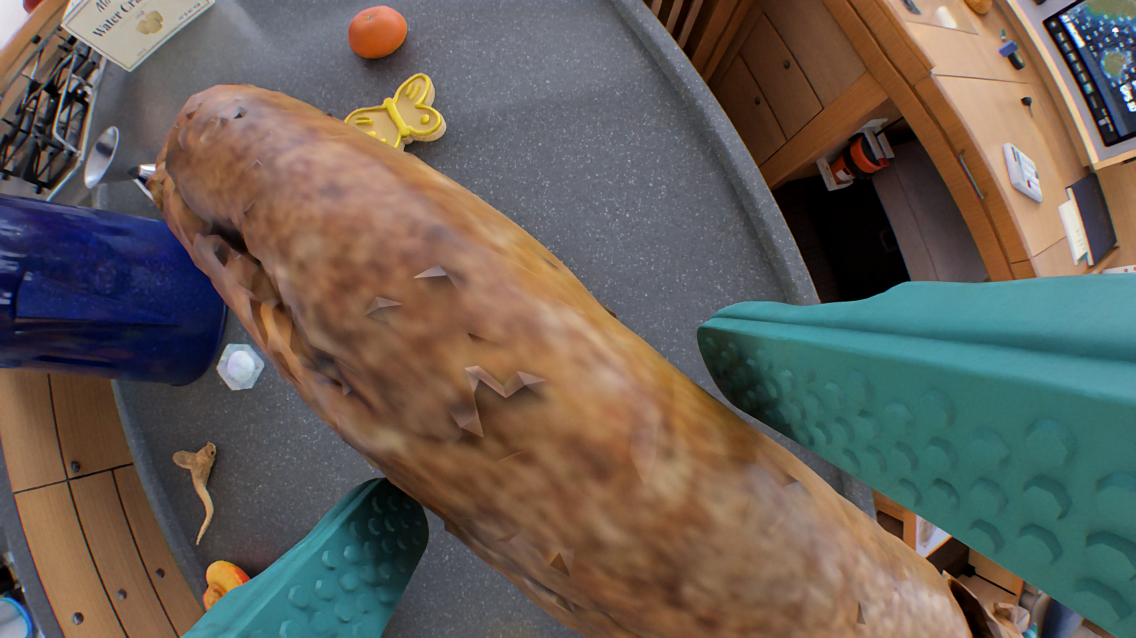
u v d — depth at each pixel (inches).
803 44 26.23
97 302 5.54
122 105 11.14
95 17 7.45
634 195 9.99
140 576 19.33
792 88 30.71
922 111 18.10
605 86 10.22
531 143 10.15
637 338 2.38
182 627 20.77
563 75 10.28
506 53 10.39
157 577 21.03
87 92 11.19
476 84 10.33
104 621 13.89
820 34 23.65
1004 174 15.17
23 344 3.87
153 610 18.84
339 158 2.08
